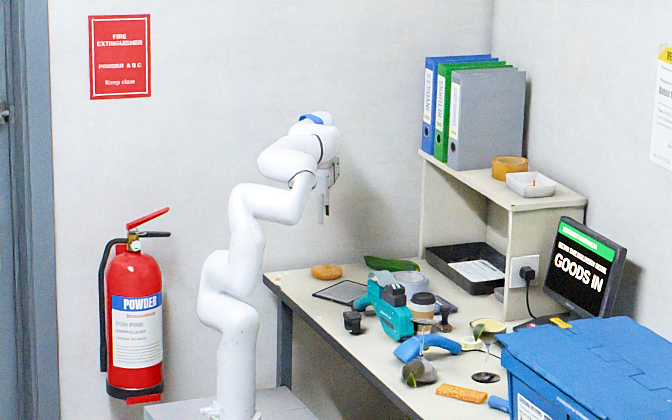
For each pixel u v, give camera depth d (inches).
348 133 190.81
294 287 185.48
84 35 172.00
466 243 199.12
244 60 181.70
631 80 171.67
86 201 177.55
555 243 179.04
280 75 184.38
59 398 182.41
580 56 179.77
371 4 187.31
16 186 176.59
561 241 178.15
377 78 190.53
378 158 193.77
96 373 184.18
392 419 205.95
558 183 185.35
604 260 171.80
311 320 177.65
